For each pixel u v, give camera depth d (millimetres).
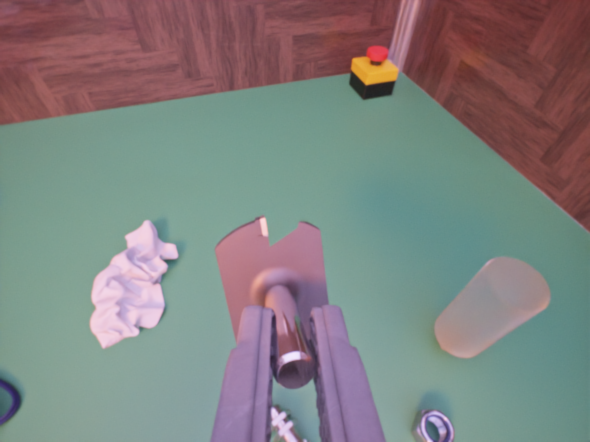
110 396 299
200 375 313
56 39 500
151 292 366
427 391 309
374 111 622
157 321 341
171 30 543
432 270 396
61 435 279
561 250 422
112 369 314
